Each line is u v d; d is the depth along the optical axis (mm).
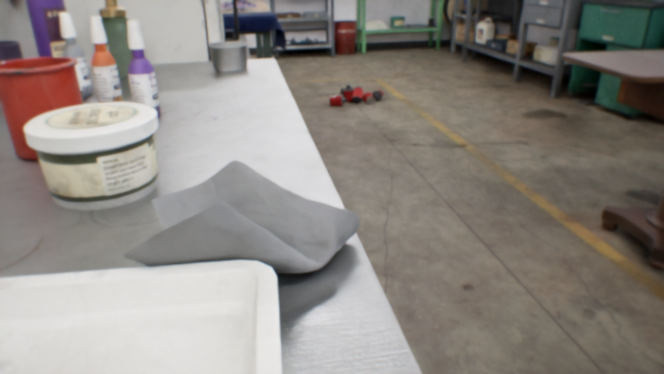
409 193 2463
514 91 4447
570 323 1546
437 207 2313
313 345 238
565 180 2579
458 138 3243
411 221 2189
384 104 4096
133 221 360
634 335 1491
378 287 280
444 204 2341
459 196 2420
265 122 591
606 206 2085
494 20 6377
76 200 372
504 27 6150
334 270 297
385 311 260
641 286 1718
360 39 6822
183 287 254
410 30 6545
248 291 257
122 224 356
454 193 2454
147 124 381
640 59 1705
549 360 1402
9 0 1346
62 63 509
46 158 363
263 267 256
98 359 226
